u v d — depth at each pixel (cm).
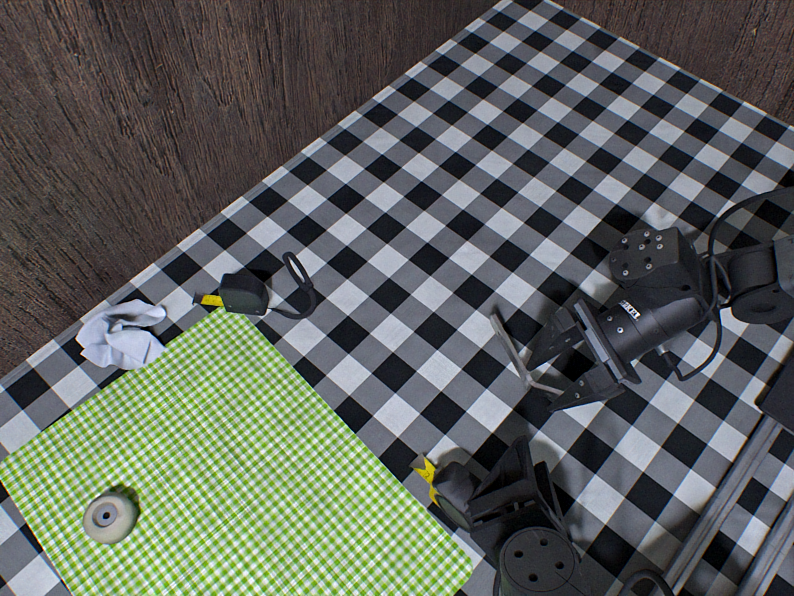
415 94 114.2
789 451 82.3
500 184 104.0
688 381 87.0
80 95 71.0
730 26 107.5
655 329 71.2
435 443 82.4
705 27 110.5
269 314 91.6
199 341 89.2
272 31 86.9
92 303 91.1
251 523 77.1
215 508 78.0
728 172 105.8
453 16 118.1
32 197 73.9
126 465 80.5
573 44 121.4
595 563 75.3
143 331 87.1
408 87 115.1
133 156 81.5
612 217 100.9
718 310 70.7
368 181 104.1
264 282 94.3
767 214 101.5
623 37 122.3
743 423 84.1
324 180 104.1
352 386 86.2
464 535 76.8
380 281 94.6
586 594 49.2
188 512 77.7
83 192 78.9
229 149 94.0
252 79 89.3
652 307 69.0
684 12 111.2
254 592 73.3
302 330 90.4
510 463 69.1
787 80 106.8
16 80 64.7
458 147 108.0
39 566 74.6
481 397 85.6
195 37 78.1
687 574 72.9
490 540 63.0
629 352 72.7
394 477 80.1
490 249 97.6
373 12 100.5
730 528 77.4
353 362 88.0
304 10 89.1
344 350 88.9
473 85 115.5
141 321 88.1
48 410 84.1
